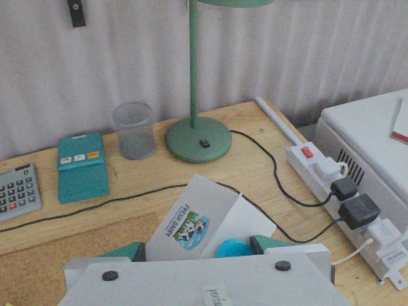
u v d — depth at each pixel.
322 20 0.841
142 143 0.737
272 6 0.756
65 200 0.602
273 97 0.939
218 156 0.699
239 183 0.662
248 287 0.107
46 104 0.681
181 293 0.105
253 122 0.809
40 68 0.632
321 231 0.538
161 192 0.640
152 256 0.185
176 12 0.667
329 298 0.095
